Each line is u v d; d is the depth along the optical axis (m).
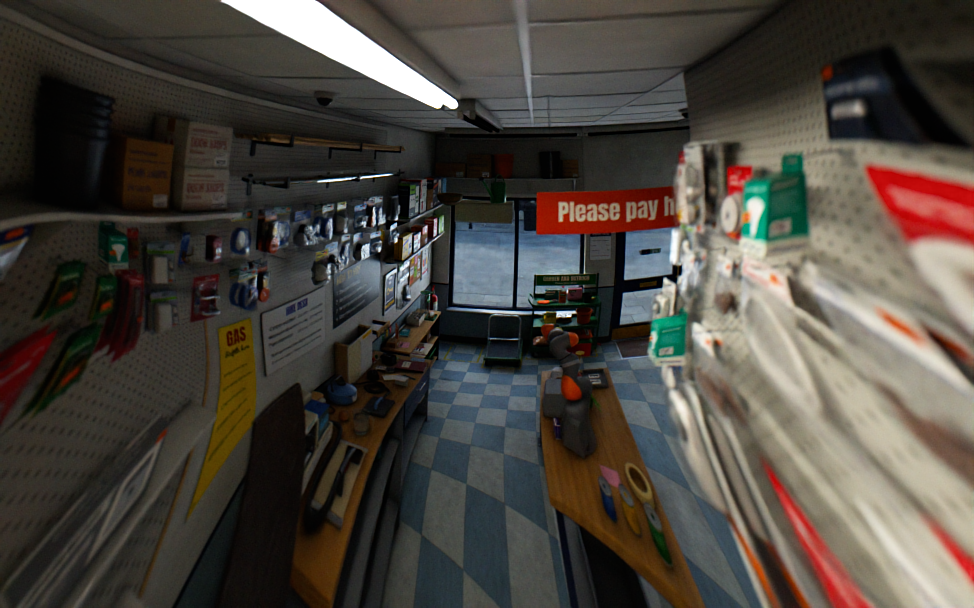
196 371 1.165
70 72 1.035
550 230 1.616
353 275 2.916
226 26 0.957
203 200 1.321
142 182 1.080
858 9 0.421
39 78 0.893
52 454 0.819
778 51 0.698
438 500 1.889
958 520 0.414
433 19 0.839
